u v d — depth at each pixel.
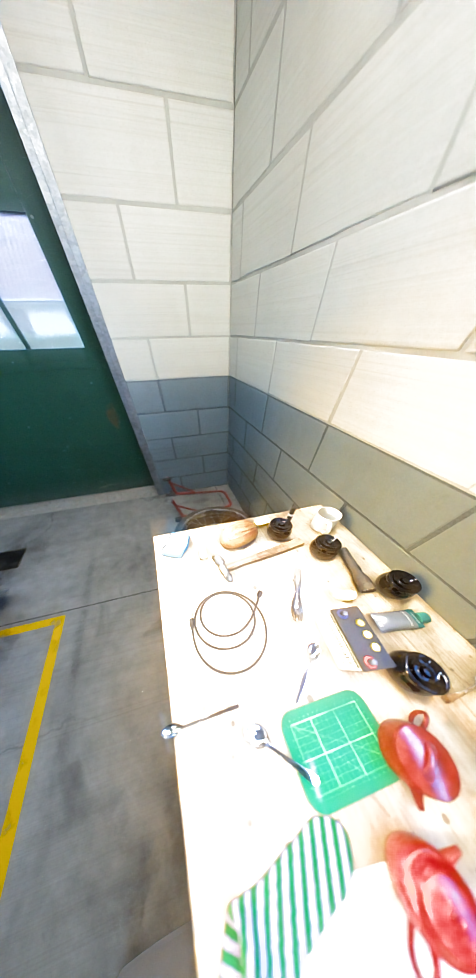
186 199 0.904
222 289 1.149
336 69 0.461
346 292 0.565
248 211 0.854
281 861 0.298
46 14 0.610
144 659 1.148
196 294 1.139
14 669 1.121
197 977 0.512
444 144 0.350
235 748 0.380
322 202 0.564
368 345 0.549
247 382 1.258
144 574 1.543
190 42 0.681
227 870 0.295
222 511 1.752
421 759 0.333
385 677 0.453
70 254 0.936
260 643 0.505
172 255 1.014
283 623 0.538
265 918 0.269
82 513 2.059
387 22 0.374
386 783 0.347
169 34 0.666
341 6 0.427
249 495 1.766
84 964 0.599
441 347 0.417
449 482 0.462
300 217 0.638
